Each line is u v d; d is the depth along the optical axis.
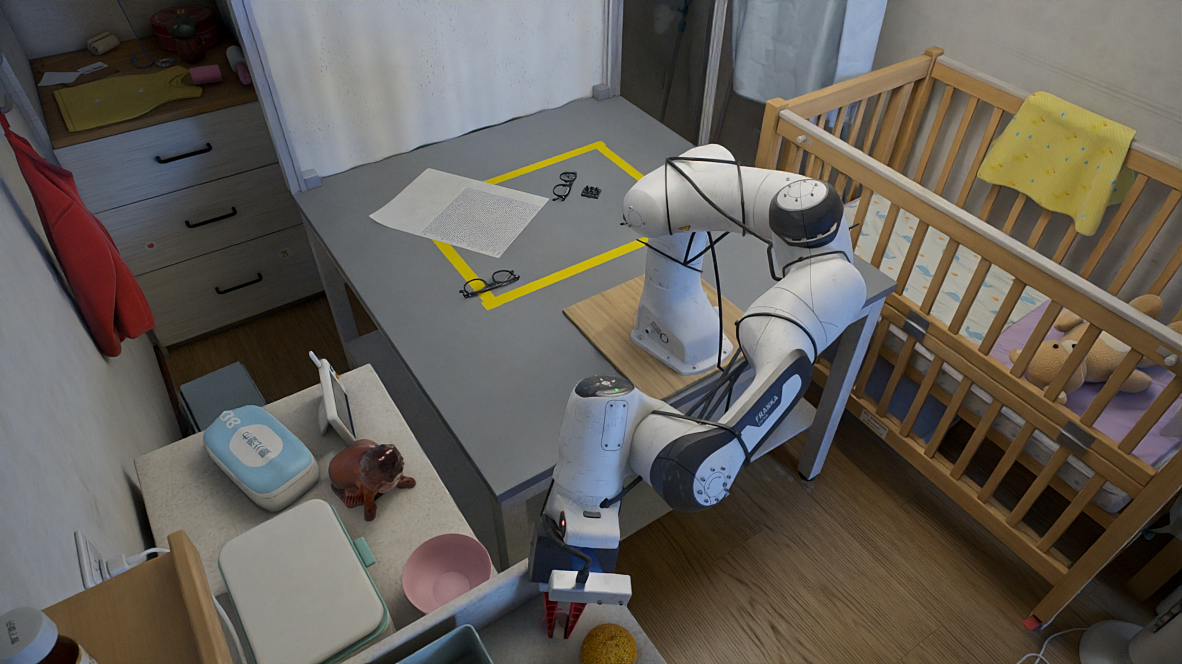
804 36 2.218
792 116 1.922
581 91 2.333
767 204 1.167
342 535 1.068
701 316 1.471
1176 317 1.922
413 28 1.907
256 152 2.298
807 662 1.843
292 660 0.939
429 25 1.920
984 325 1.955
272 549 1.050
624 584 0.832
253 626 0.970
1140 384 1.729
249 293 2.574
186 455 1.292
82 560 0.861
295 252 2.579
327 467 1.277
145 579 0.538
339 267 1.748
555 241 1.806
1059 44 1.983
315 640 0.957
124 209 2.182
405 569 1.086
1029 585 1.997
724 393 1.025
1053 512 2.163
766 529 2.111
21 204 1.431
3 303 1.022
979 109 2.239
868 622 1.919
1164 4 1.756
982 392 1.803
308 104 1.864
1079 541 2.095
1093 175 1.947
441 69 2.009
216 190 2.299
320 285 2.716
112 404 1.439
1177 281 1.960
